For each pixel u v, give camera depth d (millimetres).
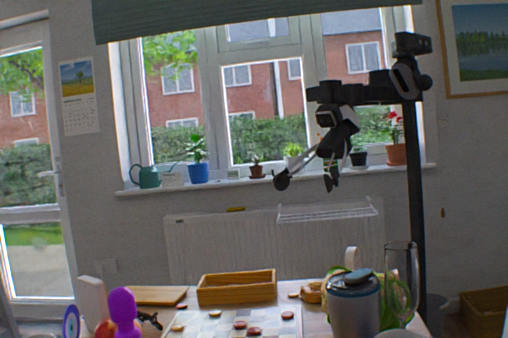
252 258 2285
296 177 2313
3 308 1105
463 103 2236
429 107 2258
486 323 1908
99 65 2424
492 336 1913
